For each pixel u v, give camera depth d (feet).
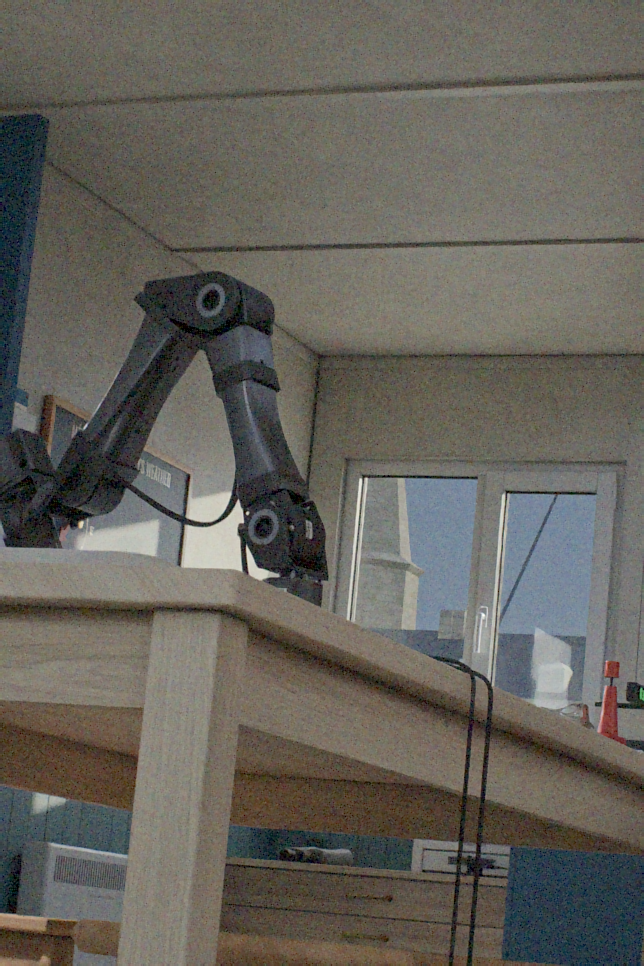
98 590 6.293
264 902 23.463
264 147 20.164
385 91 18.481
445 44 17.504
